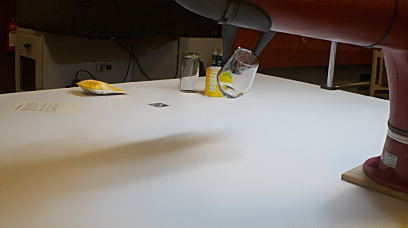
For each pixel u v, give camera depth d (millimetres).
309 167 873
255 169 842
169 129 1079
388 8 450
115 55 3933
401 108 757
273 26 457
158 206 651
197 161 864
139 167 806
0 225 538
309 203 698
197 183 752
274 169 849
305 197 722
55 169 756
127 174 767
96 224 576
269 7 428
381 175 773
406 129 749
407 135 748
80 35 2896
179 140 994
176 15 3445
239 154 926
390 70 767
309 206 686
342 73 5613
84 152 860
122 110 1237
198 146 961
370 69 6216
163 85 1689
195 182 756
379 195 744
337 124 1261
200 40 3558
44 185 683
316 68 5122
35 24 3448
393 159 774
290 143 1034
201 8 438
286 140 1057
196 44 3537
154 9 3281
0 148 834
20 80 3872
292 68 4767
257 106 1429
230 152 935
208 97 1517
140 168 801
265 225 614
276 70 4567
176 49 3593
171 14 3407
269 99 1565
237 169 835
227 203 680
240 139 1038
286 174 826
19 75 3889
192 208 653
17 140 894
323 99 1652
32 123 1032
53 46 3478
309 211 668
